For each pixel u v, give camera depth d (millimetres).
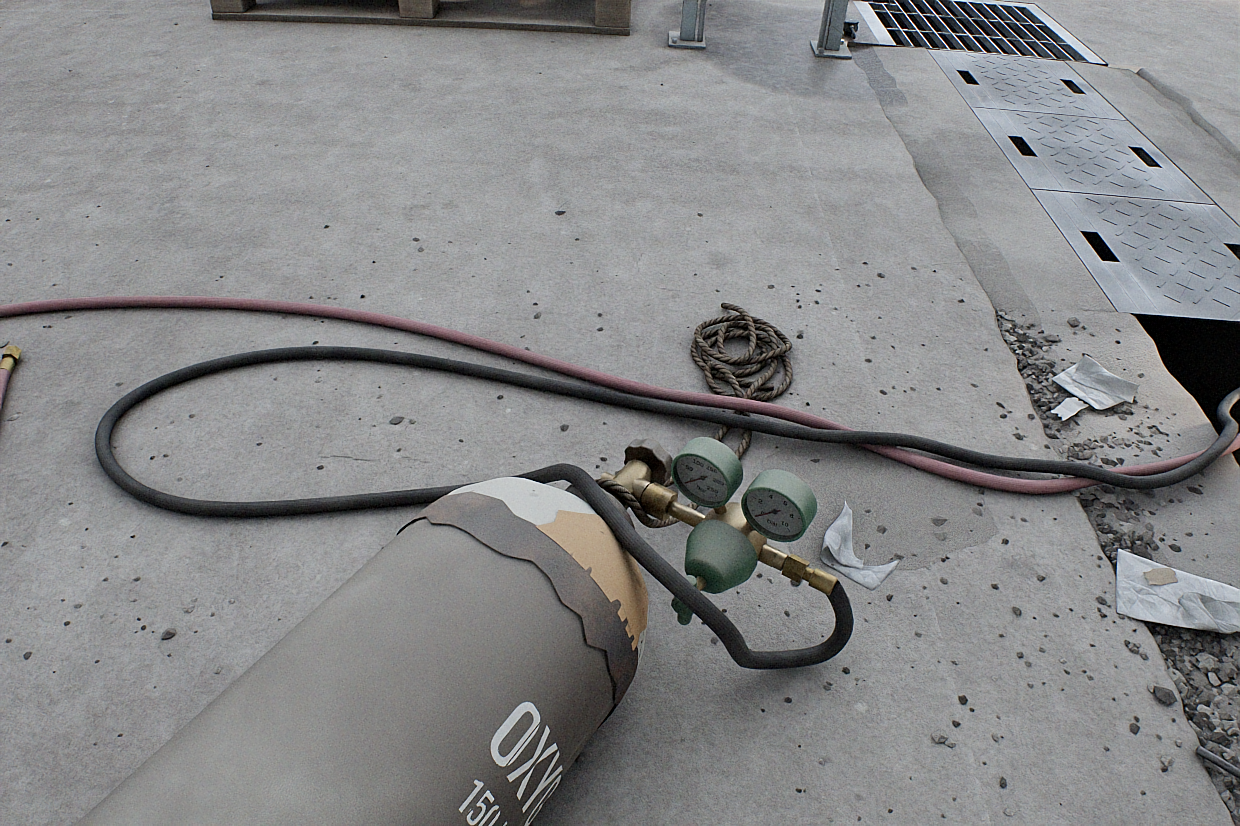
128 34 2206
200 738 510
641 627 672
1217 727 782
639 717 767
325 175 1578
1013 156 1790
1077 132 1921
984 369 1193
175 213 1450
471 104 1871
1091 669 820
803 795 716
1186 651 853
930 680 806
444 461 1010
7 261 1316
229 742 500
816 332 1245
